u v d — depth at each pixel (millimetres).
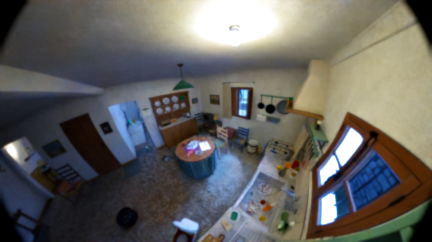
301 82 1364
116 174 1755
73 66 244
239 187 1670
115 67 644
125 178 1708
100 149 1567
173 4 194
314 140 805
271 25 341
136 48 470
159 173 2027
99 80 789
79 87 519
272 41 540
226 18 326
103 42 243
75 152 1013
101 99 1412
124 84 1718
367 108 171
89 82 675
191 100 3571
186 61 1136
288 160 1177
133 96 2026
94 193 1038
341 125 391
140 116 4103
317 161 594
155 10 200
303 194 541
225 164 2326
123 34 270
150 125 2632
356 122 246
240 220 594
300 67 1176
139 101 2193
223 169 2173
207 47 735
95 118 1384
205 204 1369
